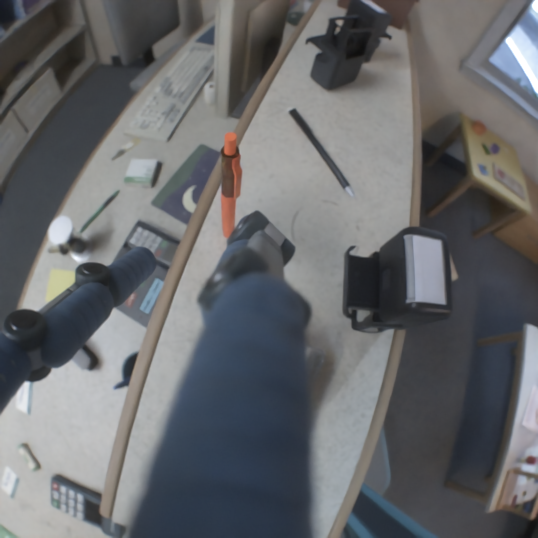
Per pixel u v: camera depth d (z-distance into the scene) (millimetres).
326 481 238
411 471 1205
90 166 659
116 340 556
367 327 271
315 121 359
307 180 329
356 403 265
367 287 236
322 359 274
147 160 658
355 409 264
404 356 1386
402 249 202
